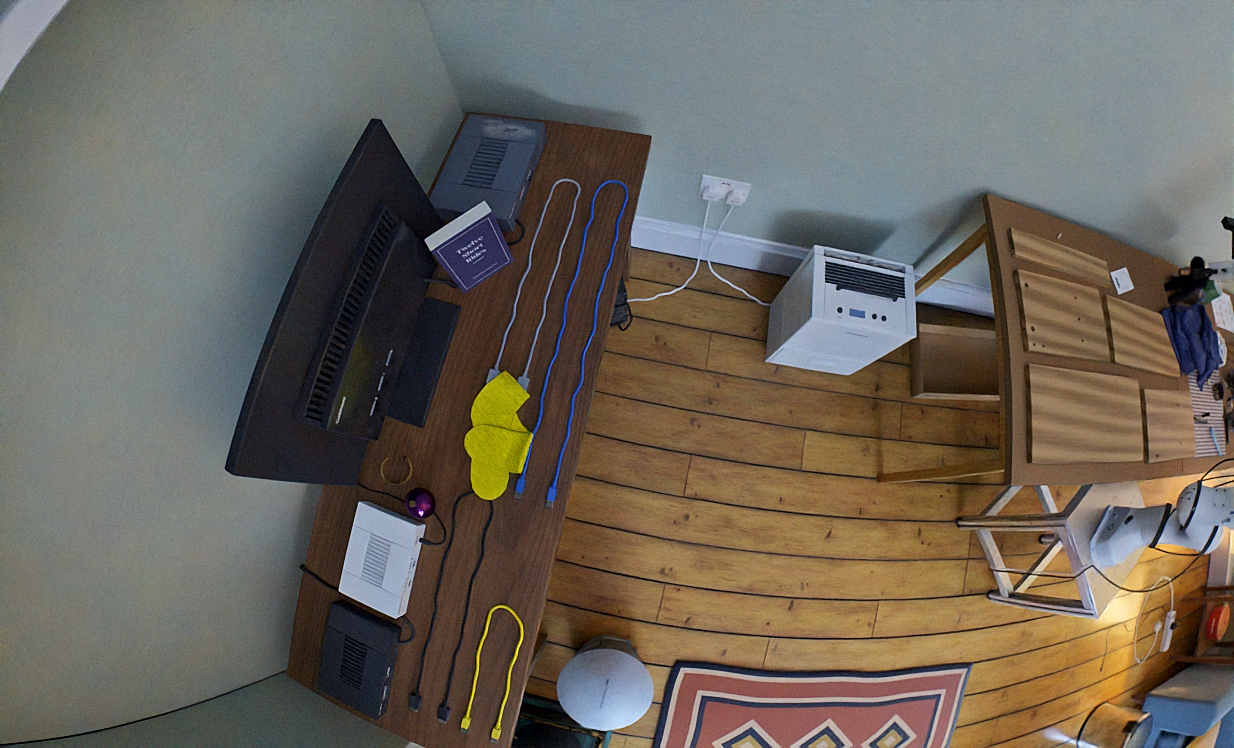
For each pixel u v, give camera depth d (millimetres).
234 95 537
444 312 931
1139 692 673
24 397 232
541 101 1218
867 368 1582
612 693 948
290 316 535
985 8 645
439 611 688
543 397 865
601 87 1129
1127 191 832
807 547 1325
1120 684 754
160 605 391
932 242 1348
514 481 800
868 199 1258
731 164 1283
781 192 1338
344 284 640
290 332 538
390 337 756
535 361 899
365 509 727
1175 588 888
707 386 1578
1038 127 819
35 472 230
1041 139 844
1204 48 401
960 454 1414
